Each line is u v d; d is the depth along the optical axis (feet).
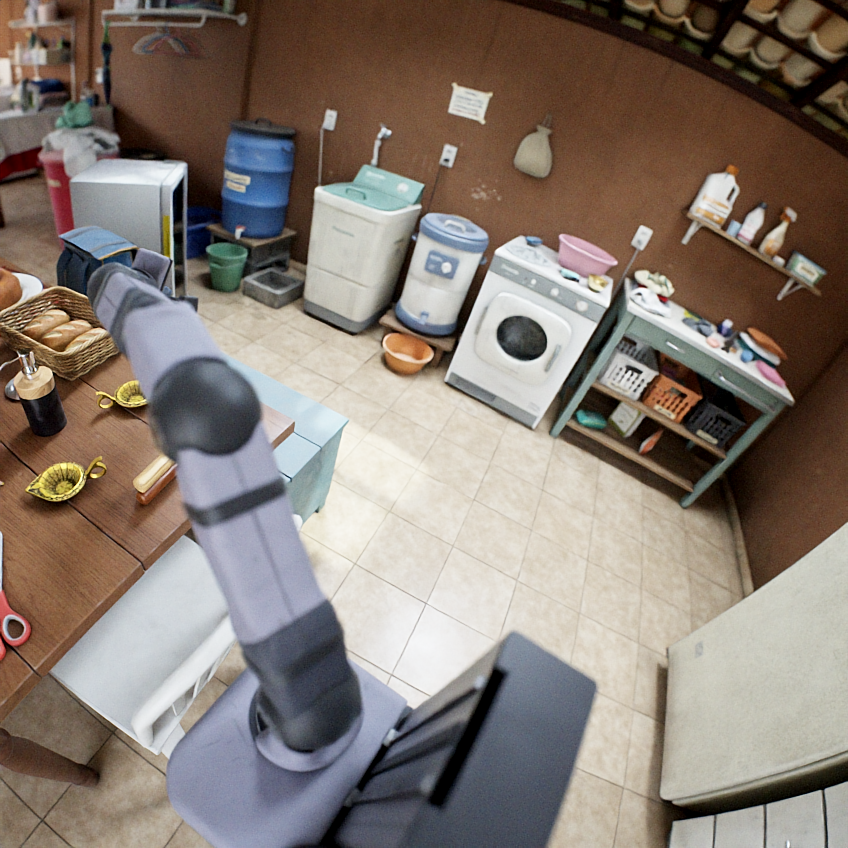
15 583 1.674
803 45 3.797
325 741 1.216
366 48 6.865
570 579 5.771
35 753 1.913
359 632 4.542
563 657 4.884
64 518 1.983
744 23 3.970
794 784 2.551
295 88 7.828
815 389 6.649
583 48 5.568
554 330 6.680
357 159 8.306
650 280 6.570
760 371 6.029
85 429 2.413
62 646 1.596
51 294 2.938
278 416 2.938
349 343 8.594
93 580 1.820
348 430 6.773
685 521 7.374
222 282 8.676
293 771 1.427
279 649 1.082
